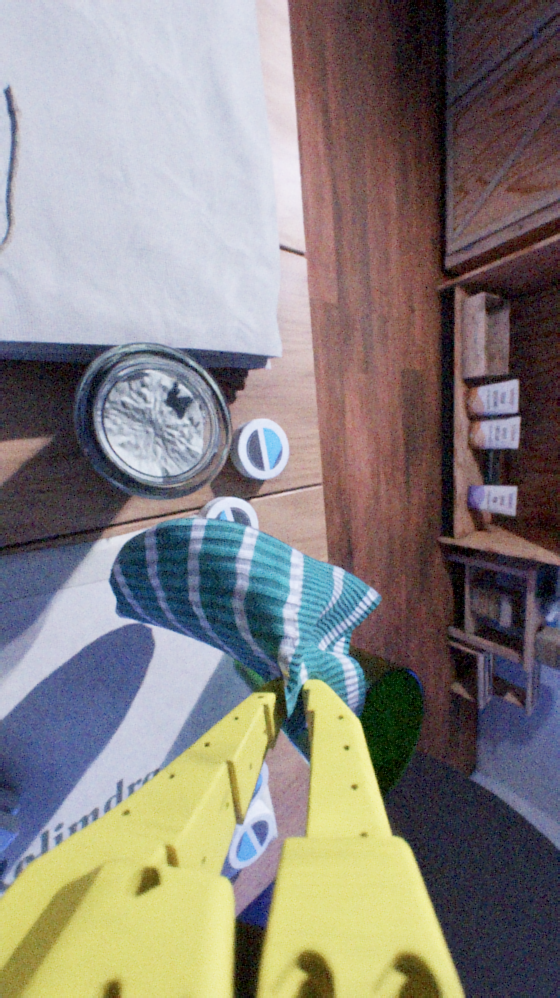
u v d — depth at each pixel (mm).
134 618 154
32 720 226
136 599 137
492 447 1796
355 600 136
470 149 1498
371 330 1469
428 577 1965
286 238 303
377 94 1347
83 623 238
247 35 224
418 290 1630
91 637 242
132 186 194
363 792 67
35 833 235
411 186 1522
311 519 356
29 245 171
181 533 124
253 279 245
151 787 72
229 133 223
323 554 372
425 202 1592
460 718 2428
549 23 1241
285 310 310
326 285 1297
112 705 256
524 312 1877
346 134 1277
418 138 1516
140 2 188
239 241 236
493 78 1383
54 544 224
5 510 207
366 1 1267
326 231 1270
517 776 2456
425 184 1578
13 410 204
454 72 1490
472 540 1880
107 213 188
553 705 2173
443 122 1607
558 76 1243
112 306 193
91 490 233
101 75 181
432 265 1674
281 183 294
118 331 197
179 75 203
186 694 291
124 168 191
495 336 1837
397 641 1845
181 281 214
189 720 295
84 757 248
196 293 220
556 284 1749
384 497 1645
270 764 359
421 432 1770
